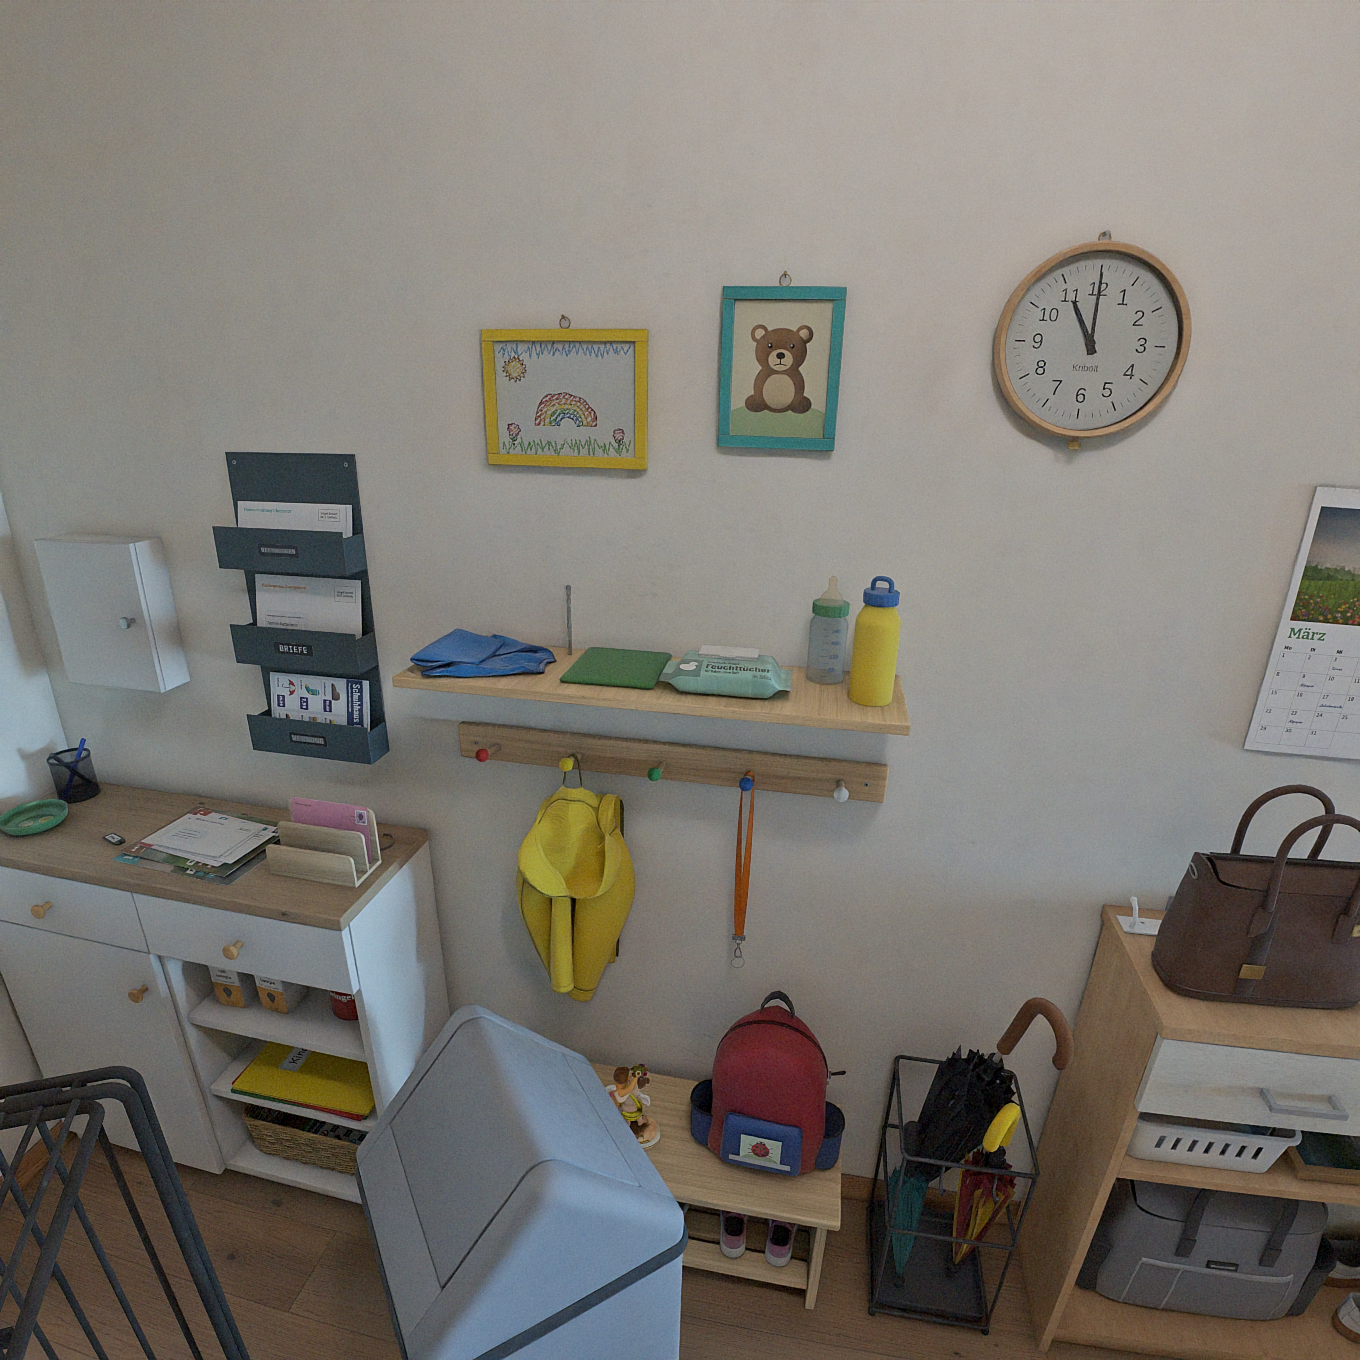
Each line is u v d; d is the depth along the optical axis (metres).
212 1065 1.571
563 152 1.094
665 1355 1.074
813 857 1.419
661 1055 1.661
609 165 1.089
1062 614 1.187
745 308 1.113
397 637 1.425
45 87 1.192
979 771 1.301
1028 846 1.331
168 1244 1.520
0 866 1.409
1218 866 1.060
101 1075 0.642
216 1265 1.488
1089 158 0.976
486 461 1.277
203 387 1.327
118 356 1.337
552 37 1.043
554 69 1.057
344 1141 1.564
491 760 1.479
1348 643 1.109
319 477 1.340
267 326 1.267
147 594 1.430
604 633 1.344
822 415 1.144
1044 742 1.262
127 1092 0.635
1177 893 1.130
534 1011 1.687
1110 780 1.262
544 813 1.389
